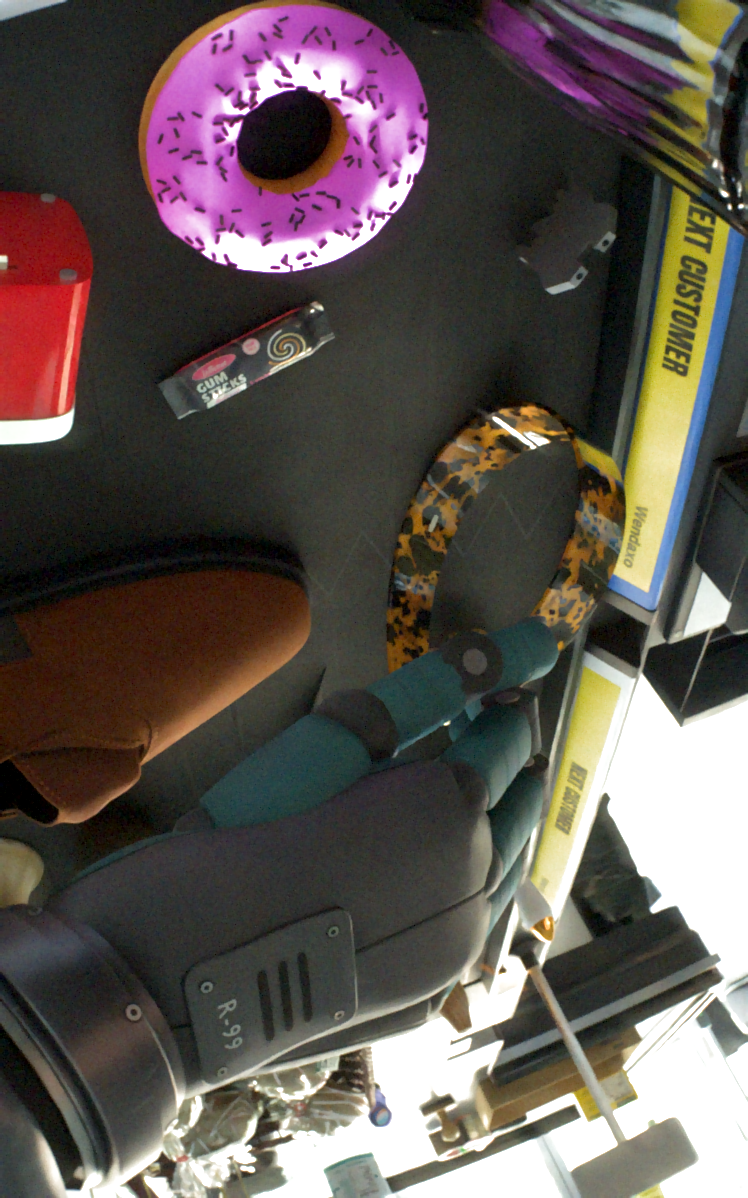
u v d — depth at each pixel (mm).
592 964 1621
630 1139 832
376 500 484
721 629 1036
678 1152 800
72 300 266
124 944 180
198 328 381
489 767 230
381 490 481
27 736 382
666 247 409
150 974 178
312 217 328
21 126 295
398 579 480
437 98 343
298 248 334
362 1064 873
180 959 180
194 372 383
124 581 438
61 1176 155
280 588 464
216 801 210
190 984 179
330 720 225
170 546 450
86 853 537
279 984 193
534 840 782
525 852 270
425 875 210
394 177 326
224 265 365
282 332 383
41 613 423
